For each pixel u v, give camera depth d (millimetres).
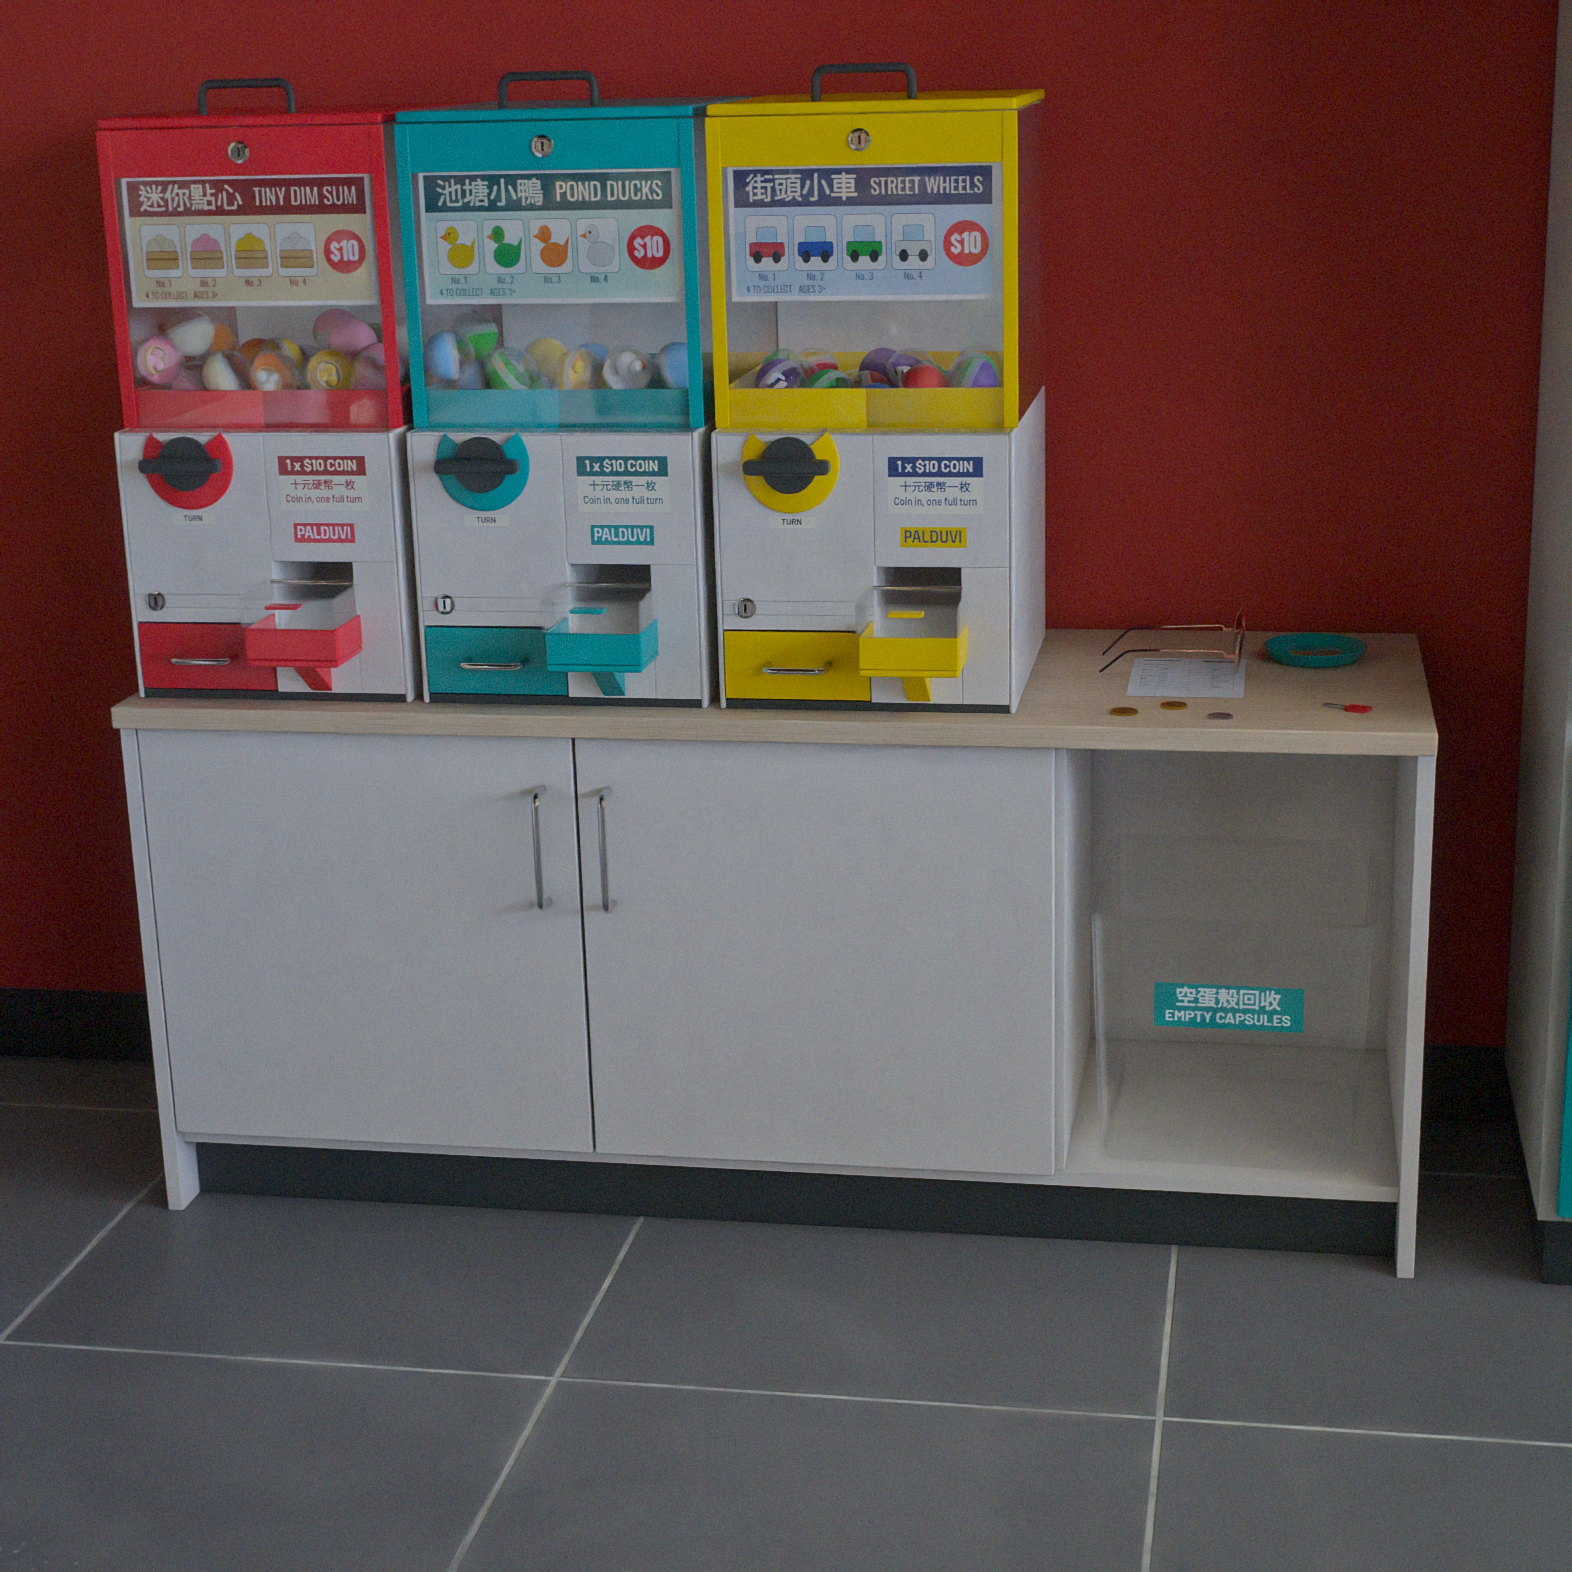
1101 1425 2589
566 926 2932
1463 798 3162
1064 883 2836
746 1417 2622
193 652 2946
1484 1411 2595
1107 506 3140
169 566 2923
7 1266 2991
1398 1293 2838
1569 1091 2738
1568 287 2729
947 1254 2957
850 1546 2395
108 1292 2922
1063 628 3191
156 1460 2573
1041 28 3001
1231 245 3031
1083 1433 2575
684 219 2746
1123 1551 2375
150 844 2995
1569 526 2666
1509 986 3197
